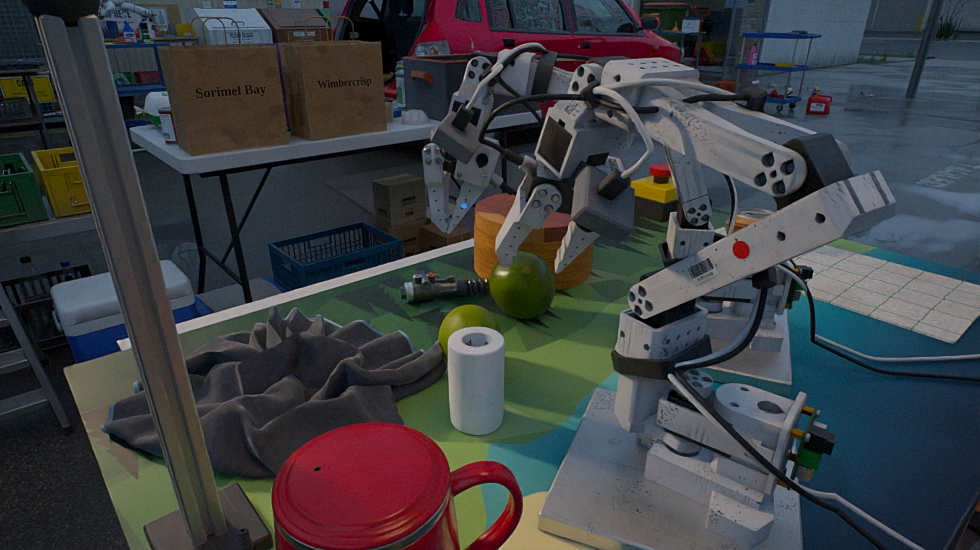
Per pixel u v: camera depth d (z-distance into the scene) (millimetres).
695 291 332
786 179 274
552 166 396
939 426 481
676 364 364
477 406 457
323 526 255
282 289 2511
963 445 460
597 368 558
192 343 599
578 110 368
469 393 452
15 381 1996
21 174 1918
